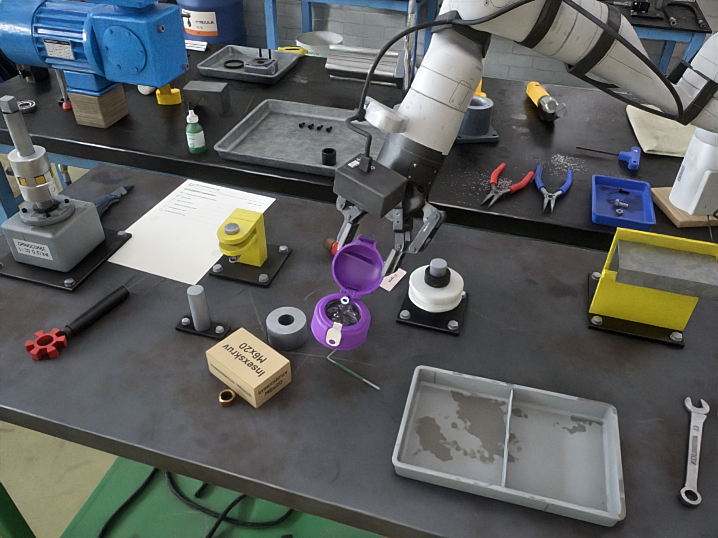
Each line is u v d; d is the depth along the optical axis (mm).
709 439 774
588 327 932
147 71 1312
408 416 768
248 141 1417
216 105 1526
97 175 1287
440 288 912
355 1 3014
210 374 849
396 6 2969
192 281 1010
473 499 703
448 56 642
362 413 799
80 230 1015
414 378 809
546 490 710
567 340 913
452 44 658
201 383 836
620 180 1258
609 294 920
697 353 895
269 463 737
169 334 911
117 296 951
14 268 1019
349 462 740
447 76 646
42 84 1683
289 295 986
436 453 748
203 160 1347
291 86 1699
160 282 1008
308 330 922
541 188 1252
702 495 711
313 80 1737
